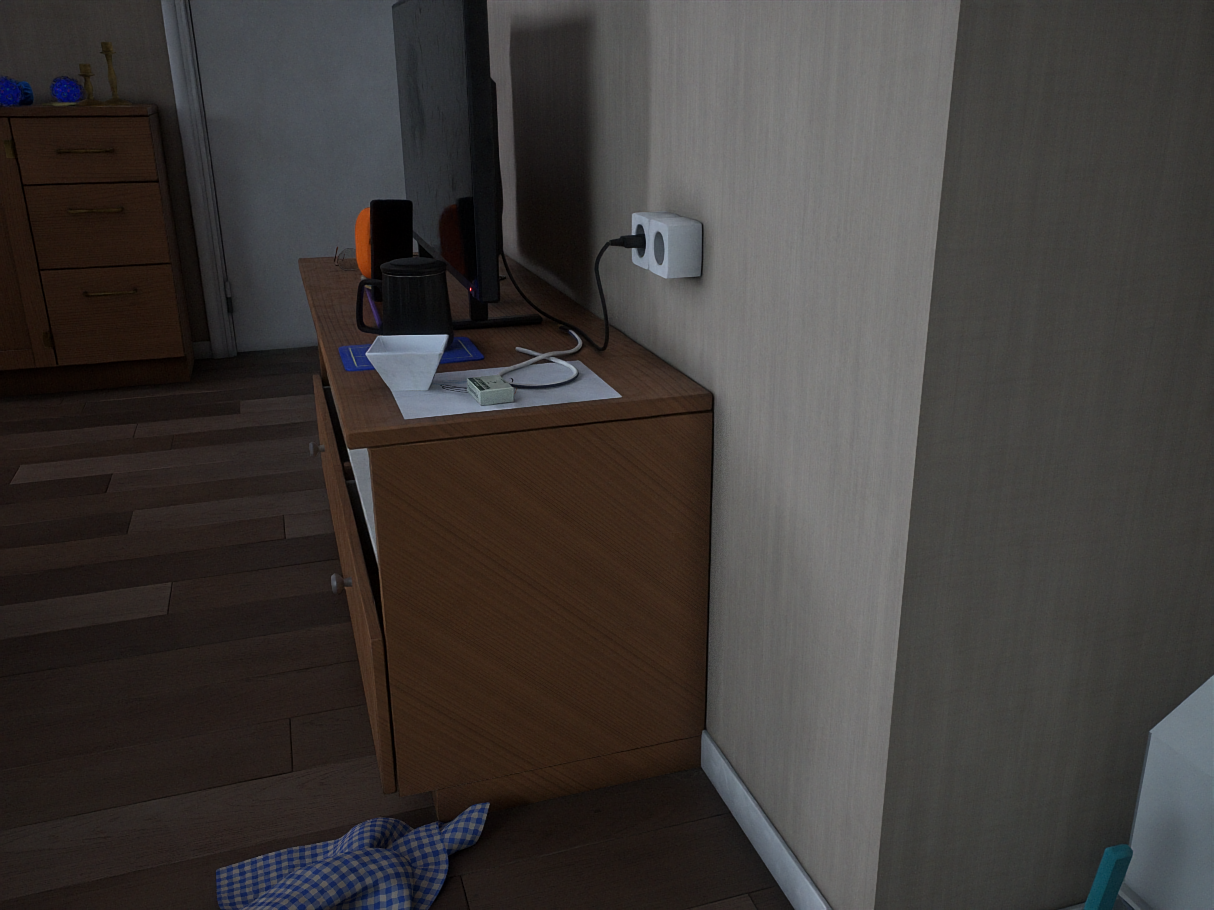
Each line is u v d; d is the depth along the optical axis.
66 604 1.851
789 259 1.015
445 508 1.166
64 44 3.087
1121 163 0.819
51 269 2.958
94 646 1.713
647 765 1.369
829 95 0.913
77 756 1.436
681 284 1.290
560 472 1.196
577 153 1.650
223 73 3.237
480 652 1.237
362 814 1.315
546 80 1.775
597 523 1.231
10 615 1.816
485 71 1.356
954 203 0.784
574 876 1.209
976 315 0.822
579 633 1.272
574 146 1.661
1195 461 0.944
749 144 1.071
